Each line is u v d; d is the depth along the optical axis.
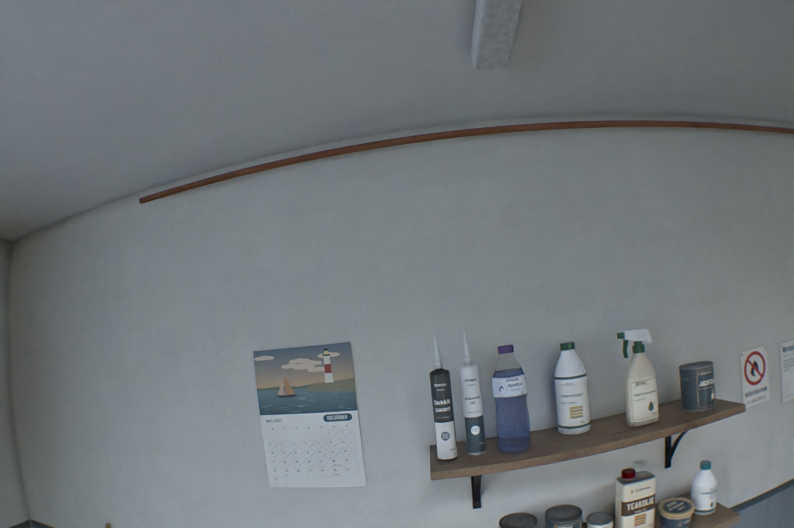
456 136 1.007
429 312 1.026
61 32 0.473
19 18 0.397
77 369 1.187
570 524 0.742
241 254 1.127
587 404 0.841
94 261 1.224
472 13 0.630
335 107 0.940
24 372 1.240
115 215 1.231
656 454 0.878
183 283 1.147
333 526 0.993
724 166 0.928
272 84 0.805
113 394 1.148
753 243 0.886
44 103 0.636
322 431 1.026
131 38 0.555
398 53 0.750
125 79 0.662
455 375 0.997
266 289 1.101
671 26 0.589
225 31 0.609
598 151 1.003
